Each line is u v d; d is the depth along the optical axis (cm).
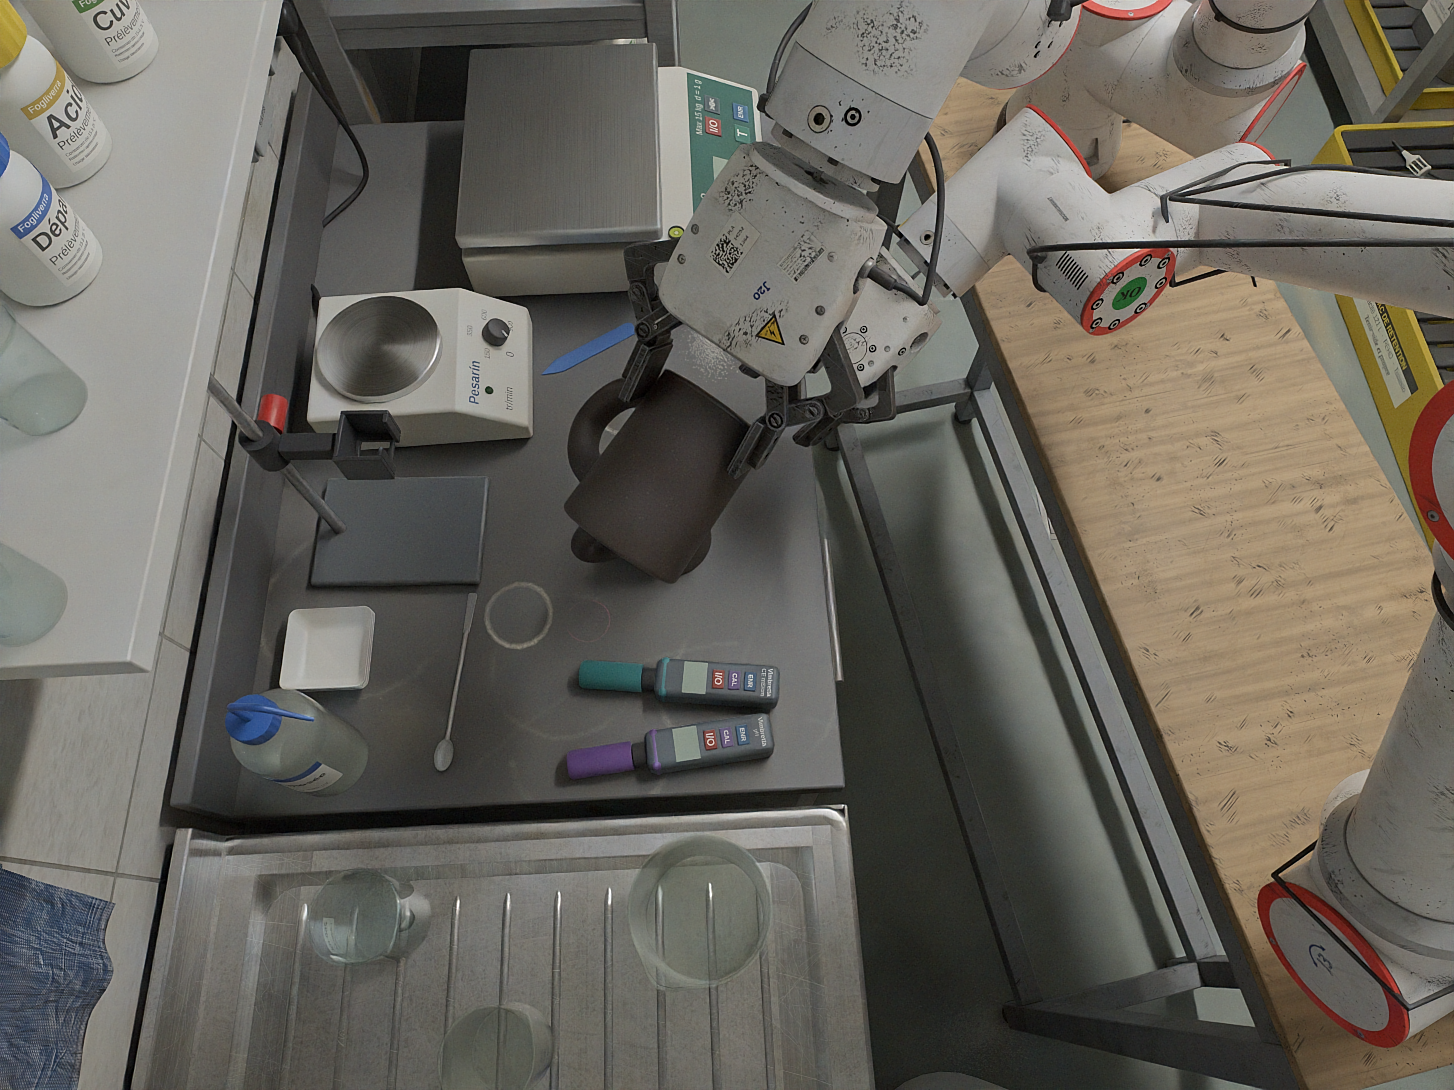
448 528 97.7
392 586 96.7
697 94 113.5
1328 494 97.8
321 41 118.3
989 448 192.7
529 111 107.0
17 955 55.3
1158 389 103.0
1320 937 65.8
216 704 85.4
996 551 195.6
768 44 254.4
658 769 86.5
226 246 56.0
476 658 93.6
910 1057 159.2
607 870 86.0
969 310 112.1
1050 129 73.9
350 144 120.5
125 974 76.9
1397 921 59.5
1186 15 92.8
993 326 106.3
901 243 80.3
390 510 98.5
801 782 88.7
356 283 111.9
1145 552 95.4
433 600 96.0
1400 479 201.8
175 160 57.2
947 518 198.7
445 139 120.8
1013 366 104.2
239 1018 80.9
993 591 192.2
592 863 85.9
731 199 50.2
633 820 87.0
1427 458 42.9
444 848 86.3
